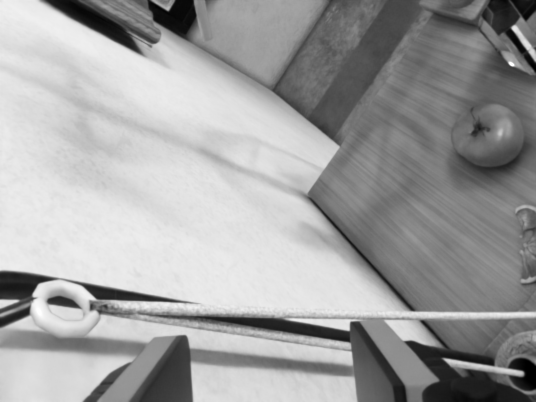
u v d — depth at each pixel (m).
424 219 0.600
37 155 0.368
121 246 0.324
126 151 0.487
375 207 0.666
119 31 1.191
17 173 0.328
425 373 0.064
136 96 0.712
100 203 0.360
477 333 0.502
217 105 1.071
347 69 2.106
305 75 2.333
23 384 0.191
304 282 0.457
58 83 0.552
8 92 0.443
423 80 0.682
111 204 0.368
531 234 0.497
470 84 0.619
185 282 0.331
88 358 0.222
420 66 0.696
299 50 2.453
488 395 0.051
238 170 0.680
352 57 2.109
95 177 0.393
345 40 2.191
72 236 0.301
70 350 0.220
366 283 0.566
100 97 0.600
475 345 0.499
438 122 0.636
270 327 0.273
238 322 0.258
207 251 0.394
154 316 0.138
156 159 0.519
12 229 0.273
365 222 0.670
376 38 2.033
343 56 2.160
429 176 0.617
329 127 2.058
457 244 0.554
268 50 2.385
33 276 0.193
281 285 0.420
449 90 0.641
